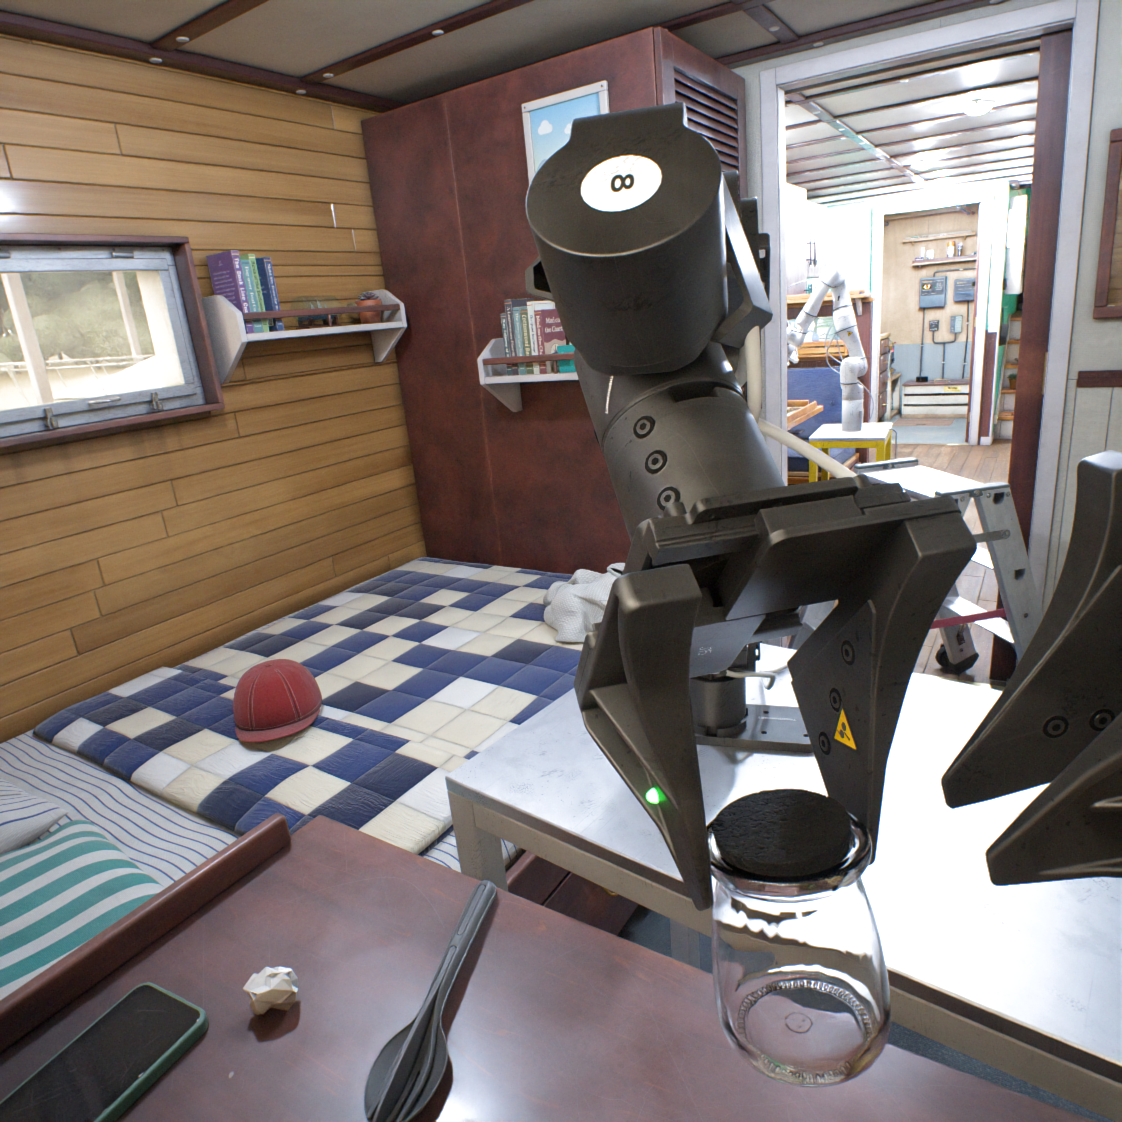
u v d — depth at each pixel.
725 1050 0.441
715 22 1.916
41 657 1.674
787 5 1.839
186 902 0.582
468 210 2.178
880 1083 0.411
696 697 0.733
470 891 0.589
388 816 1.160
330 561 2.357
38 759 1.479
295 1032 0.478
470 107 2.069
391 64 2.000
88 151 1.653
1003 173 5.027
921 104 2.893
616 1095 0.421
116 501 1.785
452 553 2.651
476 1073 0.441
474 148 2.103
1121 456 0.219
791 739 0.716
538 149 1.992
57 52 1.575
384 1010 0.489
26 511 1.622
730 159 2.187
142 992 0.505
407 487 2.614
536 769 0.726
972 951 0.477
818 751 0.271
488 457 2.428
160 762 1.371
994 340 5.786
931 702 0.773
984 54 2.354
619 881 0.615
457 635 1.863
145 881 0.974
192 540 1.960
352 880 0.613
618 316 0.221
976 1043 0.451
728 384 0.263
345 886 0.607
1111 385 1.979
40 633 1.668
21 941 0.865
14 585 1.616
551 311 2.021
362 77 2.078
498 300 2.220
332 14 1.648
